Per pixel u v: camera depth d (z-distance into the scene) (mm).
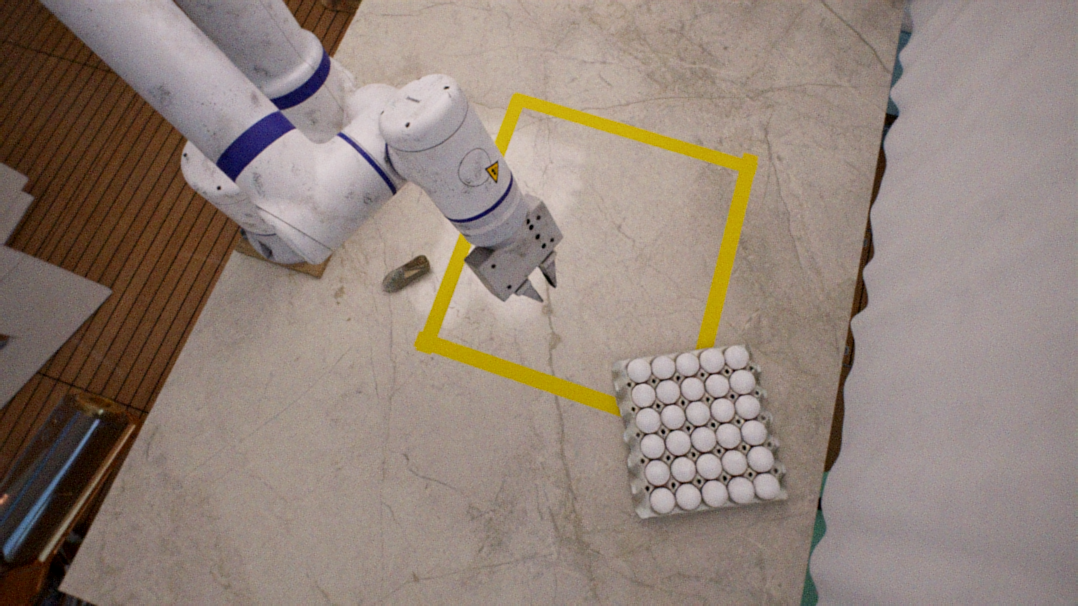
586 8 1409
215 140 618
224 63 624
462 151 597
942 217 956
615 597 1019
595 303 1183
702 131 1298
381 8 1423
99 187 2148
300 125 993
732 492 1015
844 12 1388
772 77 1337
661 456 1053
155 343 1962
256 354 1167
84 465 1523
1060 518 574
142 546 1063
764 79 1336
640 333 1162
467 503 1072
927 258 988
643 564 1034
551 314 1178
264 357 1165
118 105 2255
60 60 2327
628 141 1295
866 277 1175
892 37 1363
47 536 1517
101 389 1918
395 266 1217
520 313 1180
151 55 584
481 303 1189
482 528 1059
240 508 1079
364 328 1178
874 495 900
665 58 1360
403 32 1400
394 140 578
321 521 1069
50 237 2091
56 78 2301
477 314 1182
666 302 1180
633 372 1077
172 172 2160
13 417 1897
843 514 979
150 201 2125
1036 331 681
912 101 1249
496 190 649
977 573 668
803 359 1138
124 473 1103
